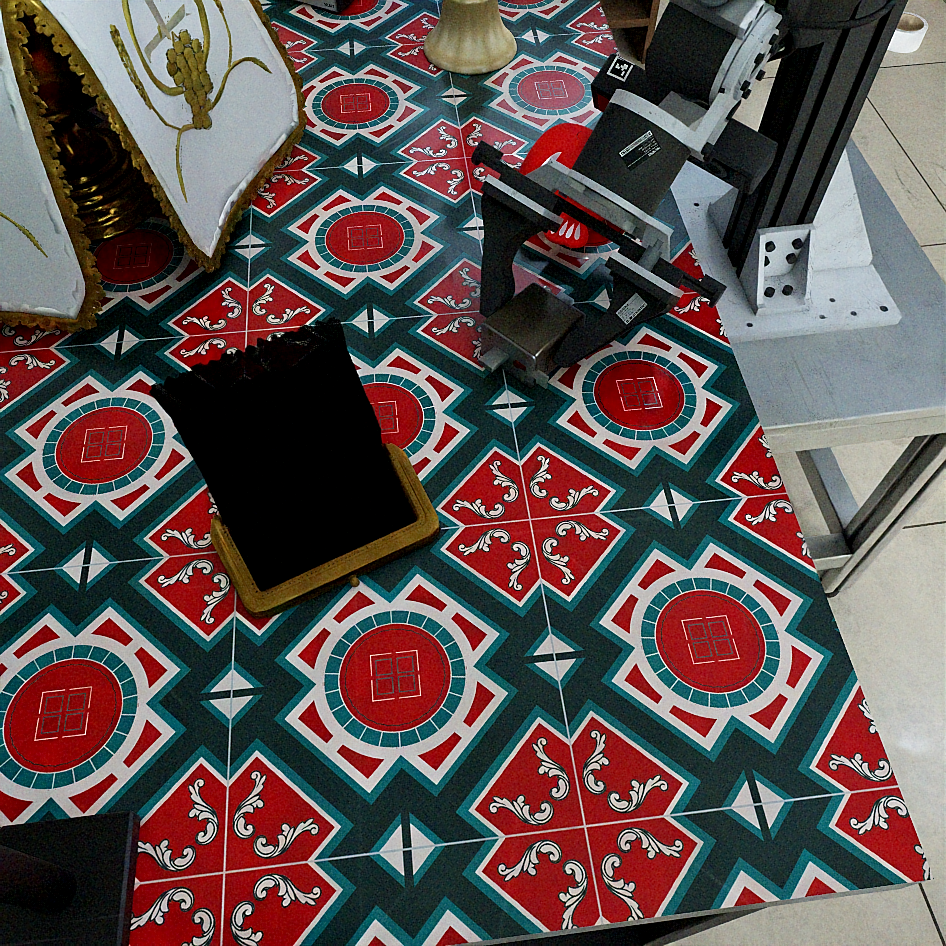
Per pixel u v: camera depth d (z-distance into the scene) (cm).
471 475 49.2
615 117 46.6
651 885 37.2
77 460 49.7
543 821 38.7
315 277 58.2
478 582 45.4
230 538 45.8
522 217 50.3
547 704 41.7
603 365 53.8
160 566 45.9
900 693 115.4
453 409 51.9
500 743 40.7
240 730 41.0
